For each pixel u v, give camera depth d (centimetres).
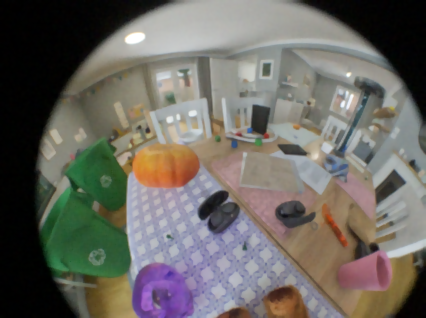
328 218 21.9
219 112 312.5
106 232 48.7
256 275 16.0
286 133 56.7
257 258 18.0
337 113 250.1
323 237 19.8
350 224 19.4
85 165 45.3
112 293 39.8
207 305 12.4
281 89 193.5
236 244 19.8
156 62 126.7
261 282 15.2
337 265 15.2
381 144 78.9
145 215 22.1
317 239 19.7
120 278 52.9
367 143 116.8
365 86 12.9
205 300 13.0
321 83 222.8
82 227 26.9
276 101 213.8
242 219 23.1
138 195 25.6
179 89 240.0
